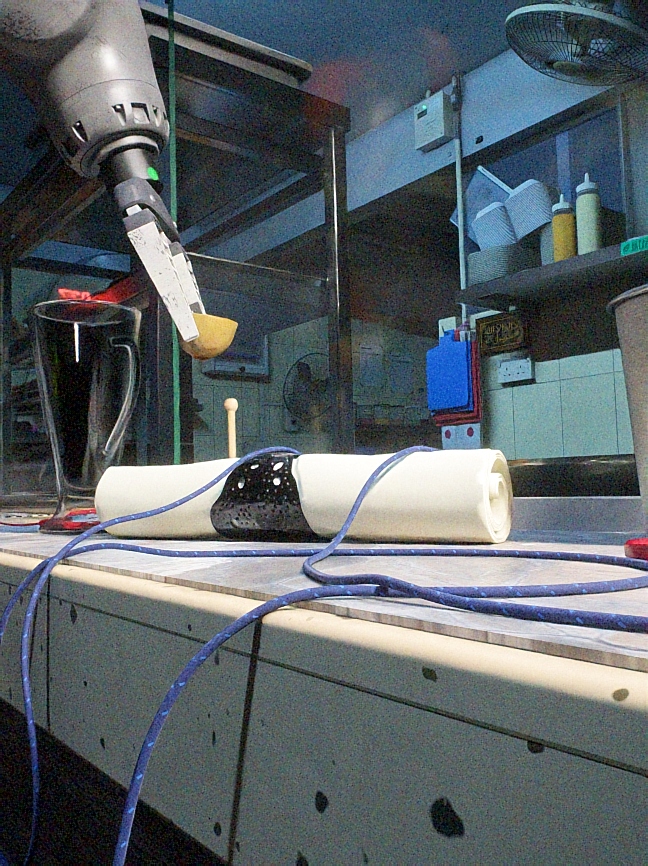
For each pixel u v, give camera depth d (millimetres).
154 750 249
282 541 423
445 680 148
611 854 120
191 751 229
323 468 401
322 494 395
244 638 207
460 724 145
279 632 194
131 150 643
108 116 619
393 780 159
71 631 312
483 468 355
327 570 271
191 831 228
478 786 141
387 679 162
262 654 200
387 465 369
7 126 3246
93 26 607
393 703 160
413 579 239
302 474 405
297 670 187
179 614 237
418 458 377
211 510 429
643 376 332
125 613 269
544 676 132
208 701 222
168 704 198
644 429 334
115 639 276
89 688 295
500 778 137
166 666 243
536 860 131
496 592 195
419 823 153
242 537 437
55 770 731
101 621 287
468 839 143
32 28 586
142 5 1049
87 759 295
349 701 171
